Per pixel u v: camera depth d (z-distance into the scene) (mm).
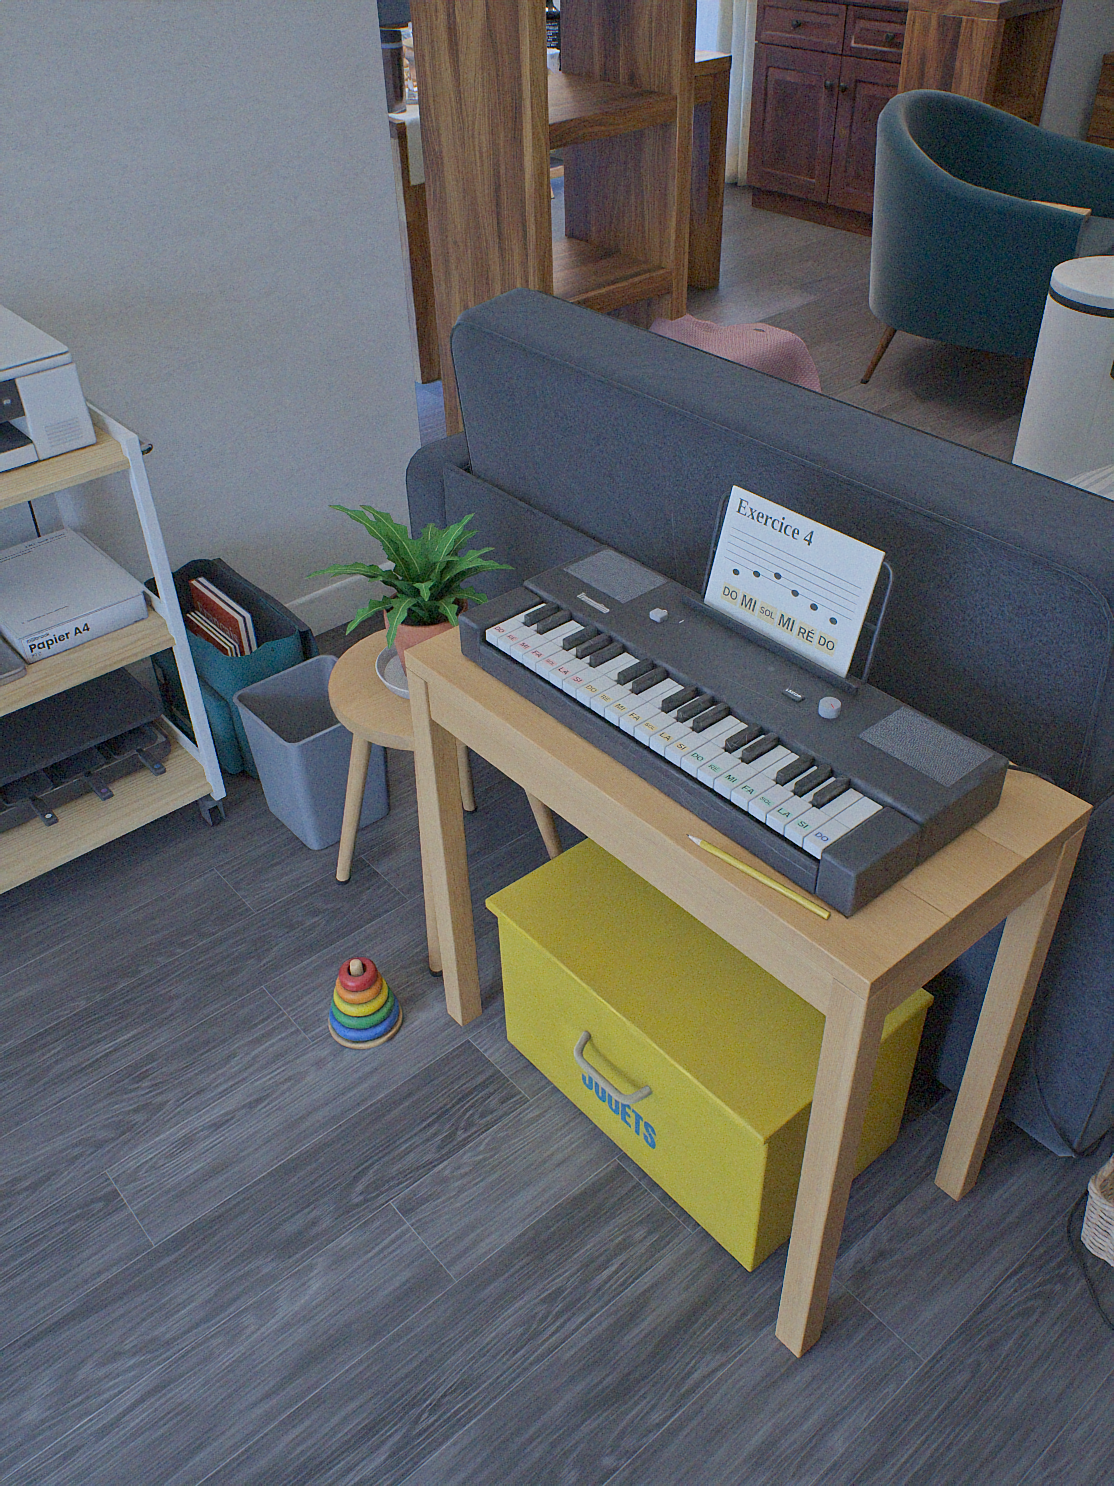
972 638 1412
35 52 1956
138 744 2259
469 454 2104
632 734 1326
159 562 1969
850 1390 1495
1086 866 1404
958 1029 1687
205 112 2165
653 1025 1536
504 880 2197
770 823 1206
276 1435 1473
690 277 4634
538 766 1415
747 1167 1490
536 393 1837
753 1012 1547
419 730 1609
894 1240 1645
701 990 1577
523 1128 1796
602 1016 1620
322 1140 1789
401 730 1801
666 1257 1635
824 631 1355
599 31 2432
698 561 1733
